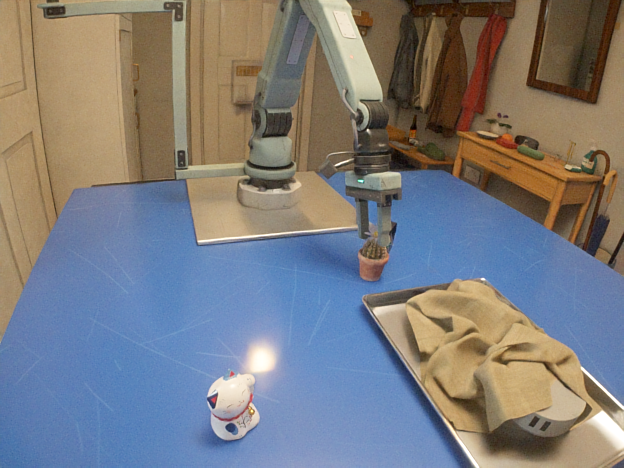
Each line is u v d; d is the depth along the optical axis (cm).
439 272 78.7
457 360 50.8
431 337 54.9
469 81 228.5
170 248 79.4
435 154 257.7
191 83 264.6
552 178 159.2
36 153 129.1
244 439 41.7
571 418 37.2
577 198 162.7
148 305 62.0
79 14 68.9
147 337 55.2
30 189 123.3
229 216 92.7
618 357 55.7
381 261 71.0
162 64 252.8
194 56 256.2
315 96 302.1
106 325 56.3
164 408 44.2
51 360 48.0
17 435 36.4
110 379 47.0
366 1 276.6
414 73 280.1
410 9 290.2
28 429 37.5
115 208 95.3
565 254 90.8
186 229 87.6
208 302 64.3
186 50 253.8
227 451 40.0
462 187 132.1
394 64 300.7
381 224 66.7
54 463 34.5
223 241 82.7
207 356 53.2
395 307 66.9
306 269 76.2
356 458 40.4
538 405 38.8
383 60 305.3
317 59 288.0
